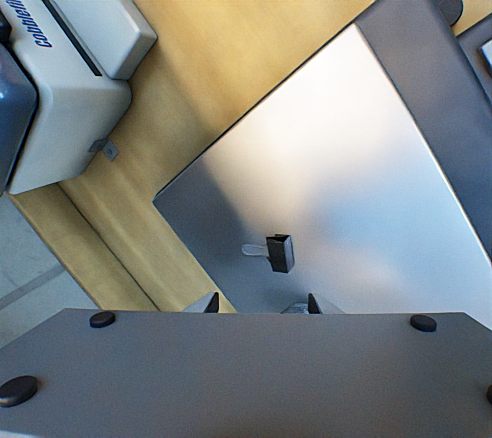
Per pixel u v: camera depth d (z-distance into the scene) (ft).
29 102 0.645
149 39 0.809
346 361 0.167
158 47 0.848
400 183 0.611
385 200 0.639
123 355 0.172
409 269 0.688
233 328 0.208
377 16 0.516
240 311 0.997
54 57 0.727
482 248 0.602
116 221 1.298
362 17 0.528
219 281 0.970
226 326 0.211
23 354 0.167
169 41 0.827
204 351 0.178
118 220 1.289
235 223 0.833
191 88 0.867
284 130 0.658
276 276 0.862
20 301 1.066
